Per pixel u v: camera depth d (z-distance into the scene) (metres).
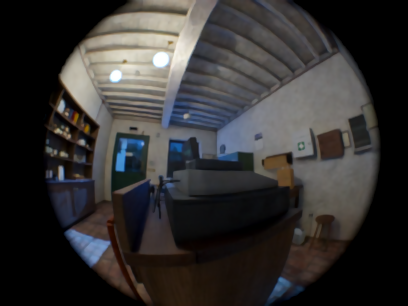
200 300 0.141
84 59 0.755
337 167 0.933
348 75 0.590
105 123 2.522
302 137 1.416
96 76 1.343
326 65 0.903
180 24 0.921
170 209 0.265
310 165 1.356
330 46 0.607
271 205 0.326
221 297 0.164
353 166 0.694
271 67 1.629
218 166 0.321
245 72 1.871
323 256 0.485
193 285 0.158
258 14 0.698
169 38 1.073
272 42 1.108
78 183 1.061
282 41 0.974
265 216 0.309
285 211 0.354
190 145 0.467
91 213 1.336
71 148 1.010
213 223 0.242
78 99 1.070
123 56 1.220
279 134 1.984
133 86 1.989
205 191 0.282
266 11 0.614
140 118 3.474
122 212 0.142
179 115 3.431
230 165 0.337
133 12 0.483
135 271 0.121
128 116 3.298
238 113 3.298
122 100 2.435
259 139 2.468
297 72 1.493
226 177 0.313
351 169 0.719
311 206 1.194
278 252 0.287
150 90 2.193
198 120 4.008
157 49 1.265
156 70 1.759
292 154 1.693
